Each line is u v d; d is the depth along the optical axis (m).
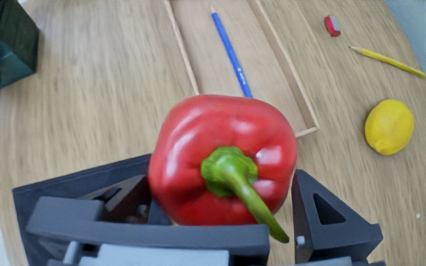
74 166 0.223
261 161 0.127
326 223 0.108
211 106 0.117
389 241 0.223
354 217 0.094
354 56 0.271
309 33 0.273
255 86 0.248
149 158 0.228
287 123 0.129
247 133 0.118
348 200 0.231
